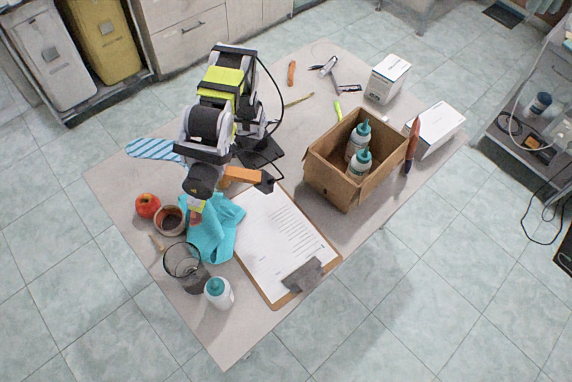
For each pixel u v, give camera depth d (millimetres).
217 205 832
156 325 1432
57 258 1562
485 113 2196
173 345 1394
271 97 1115
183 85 2205
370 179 782
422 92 2266
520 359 1394
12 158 1857
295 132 1040
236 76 584
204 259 800
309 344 1420
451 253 1660
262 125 884
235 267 811
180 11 1863
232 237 827
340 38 2543
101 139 1948
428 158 1008
